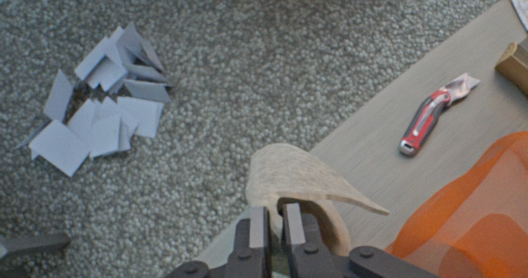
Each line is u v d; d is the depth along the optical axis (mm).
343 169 550
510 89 619
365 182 558
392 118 569
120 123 979
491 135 608
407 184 573
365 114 560
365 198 309
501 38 618
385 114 567
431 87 585
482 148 604
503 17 621
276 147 344
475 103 603
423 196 578
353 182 553
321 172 302
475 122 602
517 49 559
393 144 569
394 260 132
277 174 254
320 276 112
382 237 562
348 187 310
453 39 597
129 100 1013
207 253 498
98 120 984
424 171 580
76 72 944
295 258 128
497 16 618
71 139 954
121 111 1018
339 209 547
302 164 298
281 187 222
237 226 152
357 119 556
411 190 574
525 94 625
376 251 137
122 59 938
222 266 126
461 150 595
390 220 565
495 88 612
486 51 611
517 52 557
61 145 929
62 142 931
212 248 500
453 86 580
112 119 970
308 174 274
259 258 125
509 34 623
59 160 928
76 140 969
